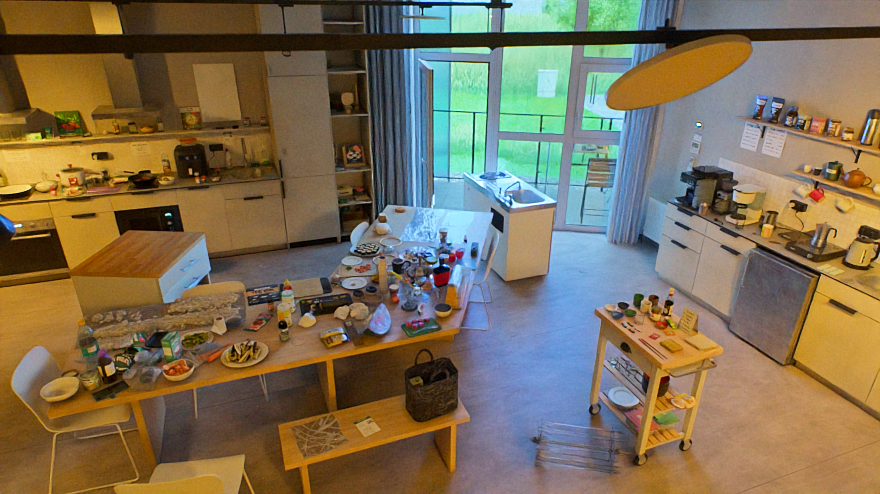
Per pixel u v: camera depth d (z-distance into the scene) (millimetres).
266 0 3046
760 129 5192
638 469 3644
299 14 5605
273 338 3595
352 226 6787
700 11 5698
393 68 6419
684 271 5627
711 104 5735
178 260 4281
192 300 3937
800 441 3902
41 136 5624
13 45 1021
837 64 4517
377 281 4263
